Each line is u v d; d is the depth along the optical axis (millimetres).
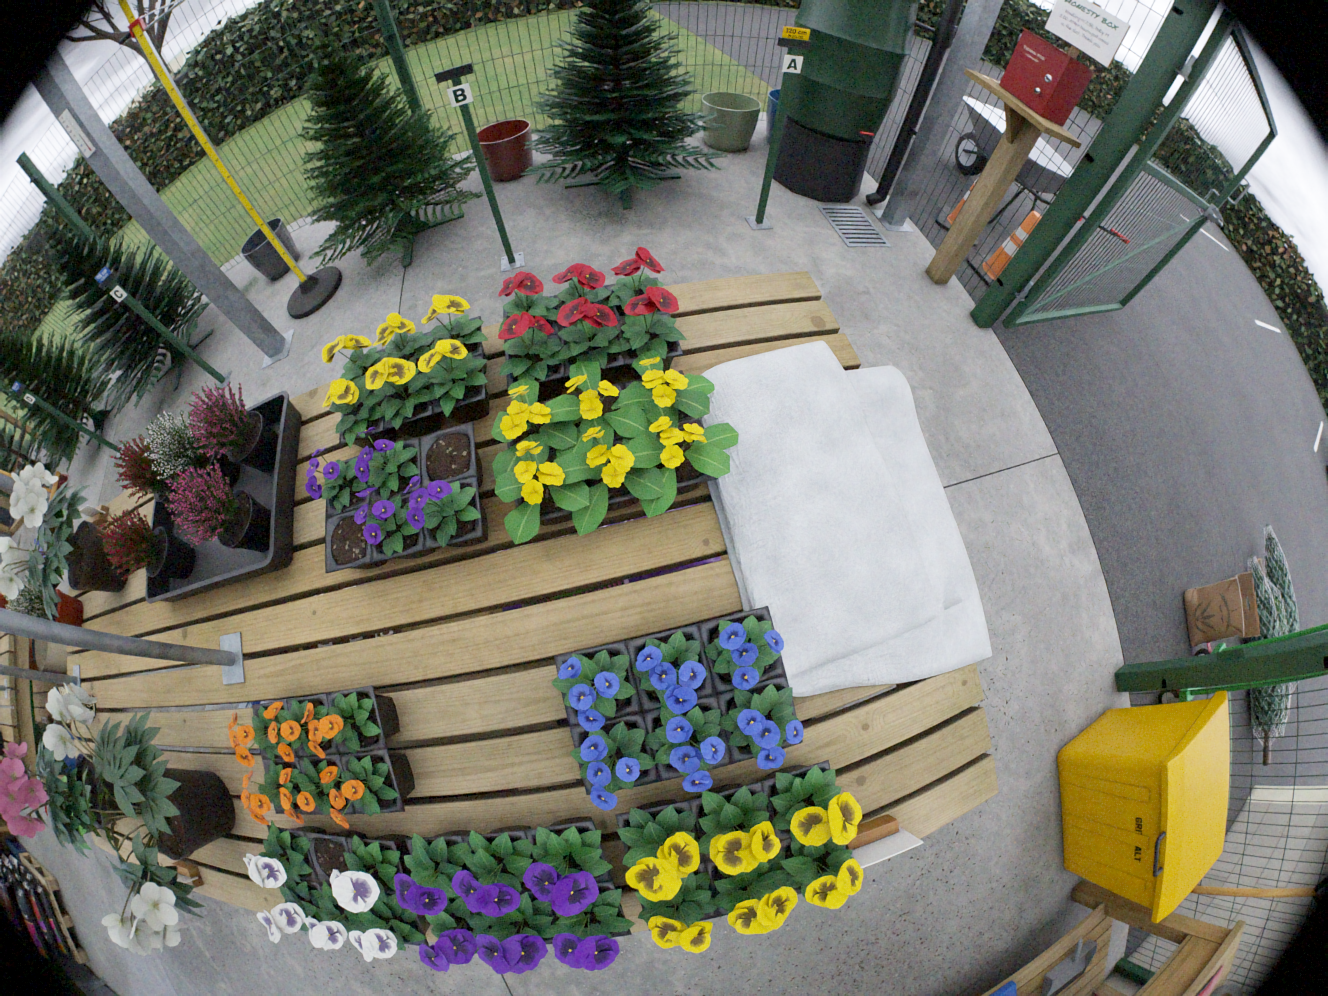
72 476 1391
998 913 868
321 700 417
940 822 427
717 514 553
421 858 342
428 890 298
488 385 612
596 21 971
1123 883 580
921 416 1423
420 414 528
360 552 476
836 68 1116
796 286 675
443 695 483
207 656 420
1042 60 537
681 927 300
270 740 379
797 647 490
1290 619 844
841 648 496
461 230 1733
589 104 1390
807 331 645
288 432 554
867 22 873
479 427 591
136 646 293
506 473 479
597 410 465
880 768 456
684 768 357
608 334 544
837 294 1592
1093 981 514
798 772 405
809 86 1262
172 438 430
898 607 512
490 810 442
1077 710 1087
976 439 1402
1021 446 1399
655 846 376
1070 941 629
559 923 340
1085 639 1166
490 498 559
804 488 545
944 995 766
